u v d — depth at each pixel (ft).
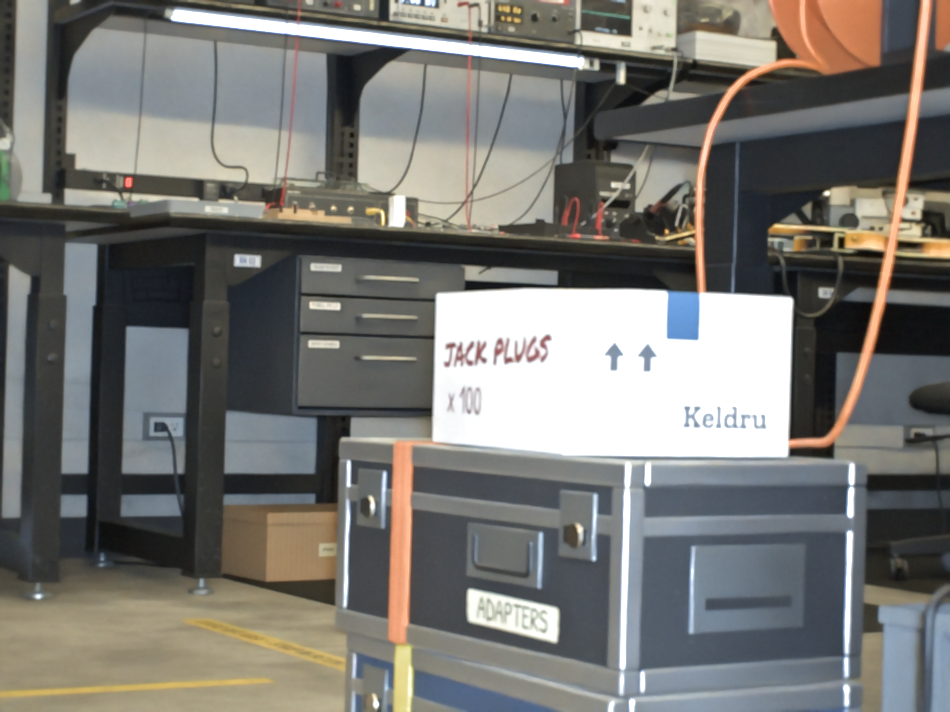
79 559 16.490
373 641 7.074
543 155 18.723
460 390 6.783
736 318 6.402
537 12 16.852
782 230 16.783
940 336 20.075
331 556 15.421
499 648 6.383
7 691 9.833
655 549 5.939
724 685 6.073
